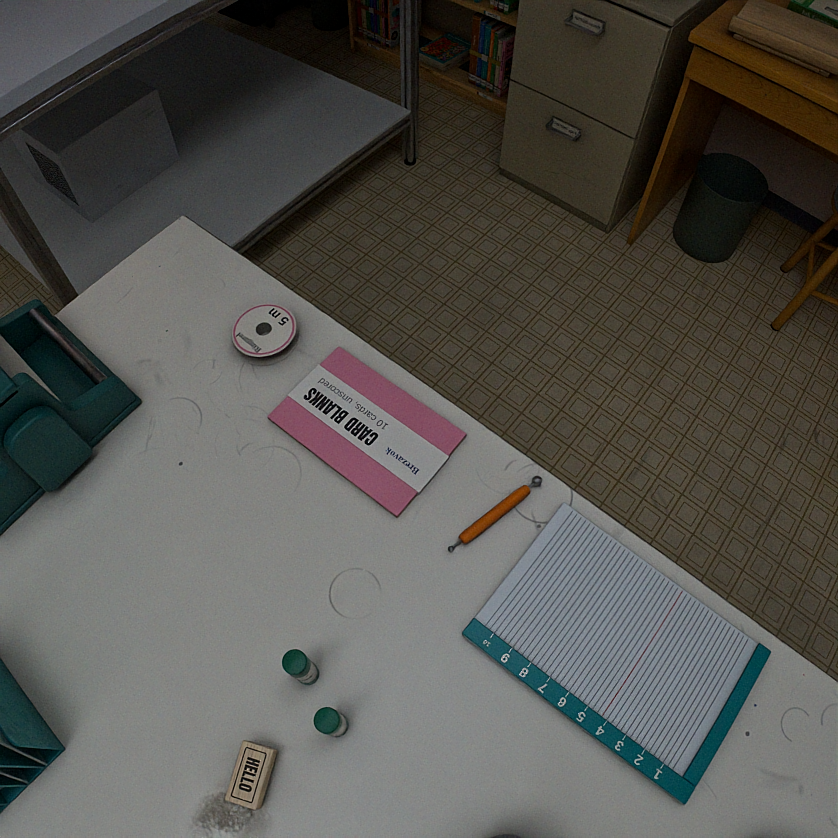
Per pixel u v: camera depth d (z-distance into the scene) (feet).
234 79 6.772
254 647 2.225
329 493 2.517
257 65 6.909
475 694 2.157
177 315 2.937
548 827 1.941
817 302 6.272
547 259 6.451
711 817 1.939
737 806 1.952
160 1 3.567
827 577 4.851
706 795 1.975
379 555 2.398
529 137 6.320
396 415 2.657
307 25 8.742
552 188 6.618
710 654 2.191
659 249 6.560
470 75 7.479
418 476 2.525
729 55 4.375
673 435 5.487
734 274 6.421
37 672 2.148
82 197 5.401
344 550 2.406
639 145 5.695
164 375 2.776
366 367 2.769
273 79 6.755
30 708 2.040
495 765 2.041
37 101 3.325
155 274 3.063
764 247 6.635
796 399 5.682
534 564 2.361
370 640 2.246
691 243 6.393
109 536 2.414
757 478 5.289
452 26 8.064
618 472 5.315
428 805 1.978
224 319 2.925
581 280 6.322
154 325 2.910
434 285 6.262
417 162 7.162
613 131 5.601
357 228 6.635
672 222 6.769
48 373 2.734
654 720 2.084
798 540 5.012
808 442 5.462
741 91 4.543
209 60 6.991
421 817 1.959
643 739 2.053
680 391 5.707
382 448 2.582
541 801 1.982
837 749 2.029
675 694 2.125
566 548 2.391
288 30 8.676
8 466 2.254
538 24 5.278
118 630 2.238
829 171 6.147
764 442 5.459
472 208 6.796
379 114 6.409
